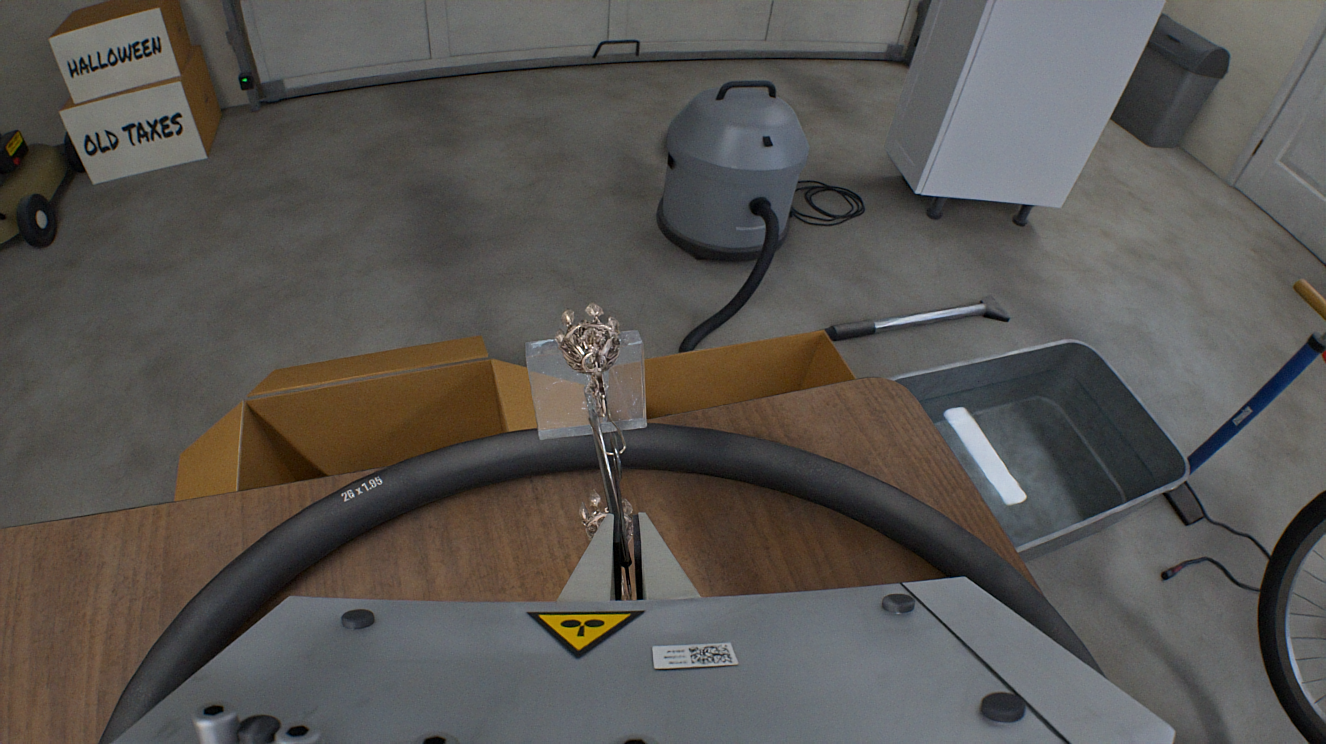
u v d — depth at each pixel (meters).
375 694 0.089
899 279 1.815
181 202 1.875
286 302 1.595
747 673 0.097
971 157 1.830
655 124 2.317
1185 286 1.956
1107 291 1.880
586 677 0.097
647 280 1.730
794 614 0.118
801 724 0.081
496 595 0.406
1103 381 1.323
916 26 2.830
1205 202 2.427
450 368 1.059
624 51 2.632
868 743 0.076
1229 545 1.269
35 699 0.313
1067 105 1.683
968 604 0.116
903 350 1.624
